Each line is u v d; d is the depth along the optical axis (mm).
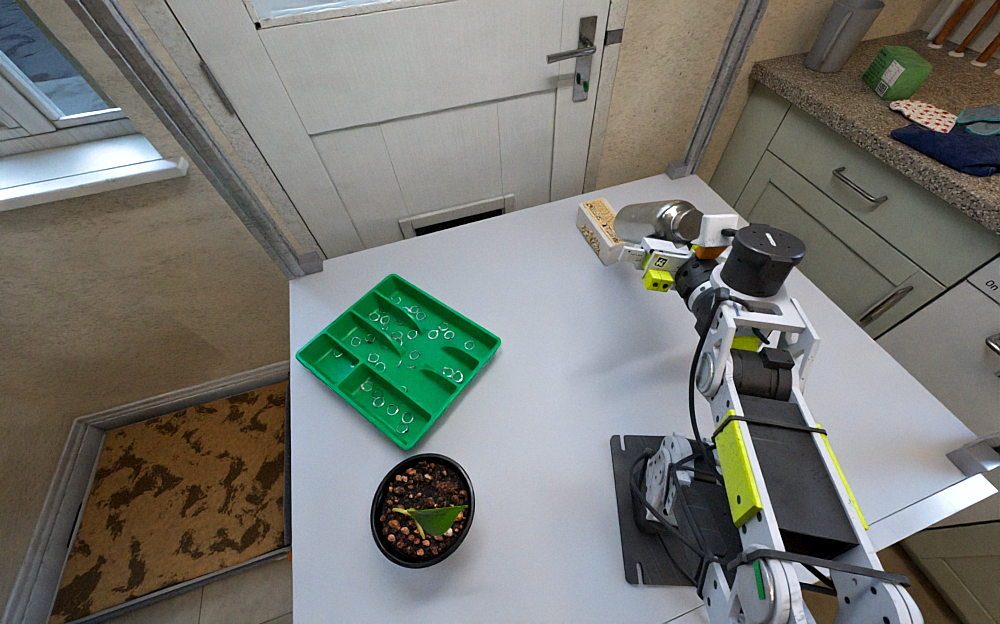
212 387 1436
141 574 1100
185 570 1101
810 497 265
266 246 783
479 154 1045
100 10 462
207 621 1105
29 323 1015
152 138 778
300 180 939
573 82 958
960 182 741
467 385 706
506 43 842
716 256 465
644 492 523
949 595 1001
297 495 606
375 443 649
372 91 834
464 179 1092
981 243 759
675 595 517
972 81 967
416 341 763
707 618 504
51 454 1253
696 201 985
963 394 854
